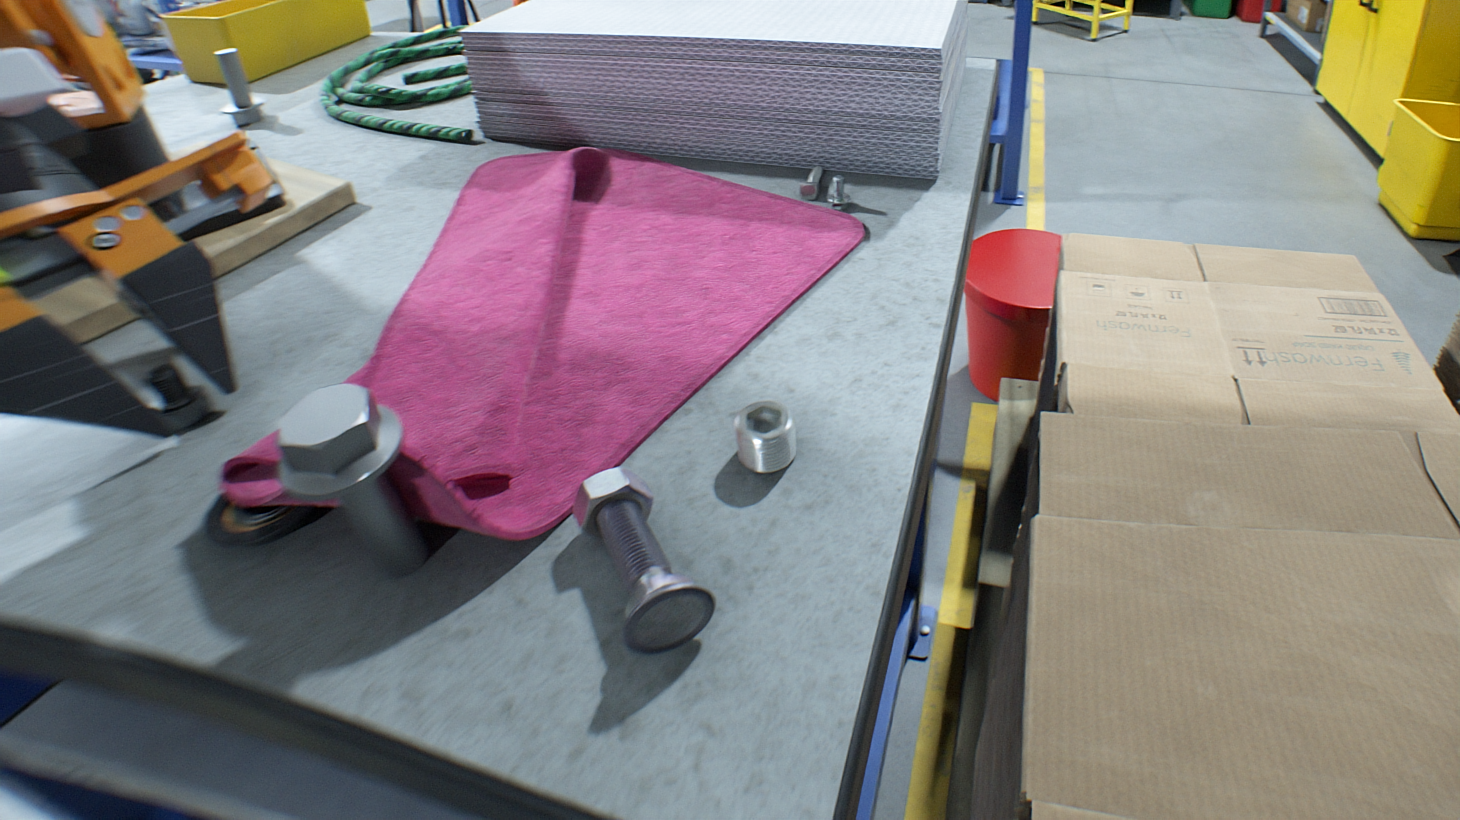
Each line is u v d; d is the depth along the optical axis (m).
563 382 0.269
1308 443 0.540
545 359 0.281
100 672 0.171
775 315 0.313
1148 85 3.167
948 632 0.967
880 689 0.181
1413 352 0.778
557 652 0.170
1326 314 0.861
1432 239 1.921
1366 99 2.472
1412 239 1.927
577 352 0.286
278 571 0.184
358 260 0.346
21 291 0.214
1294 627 0.395
